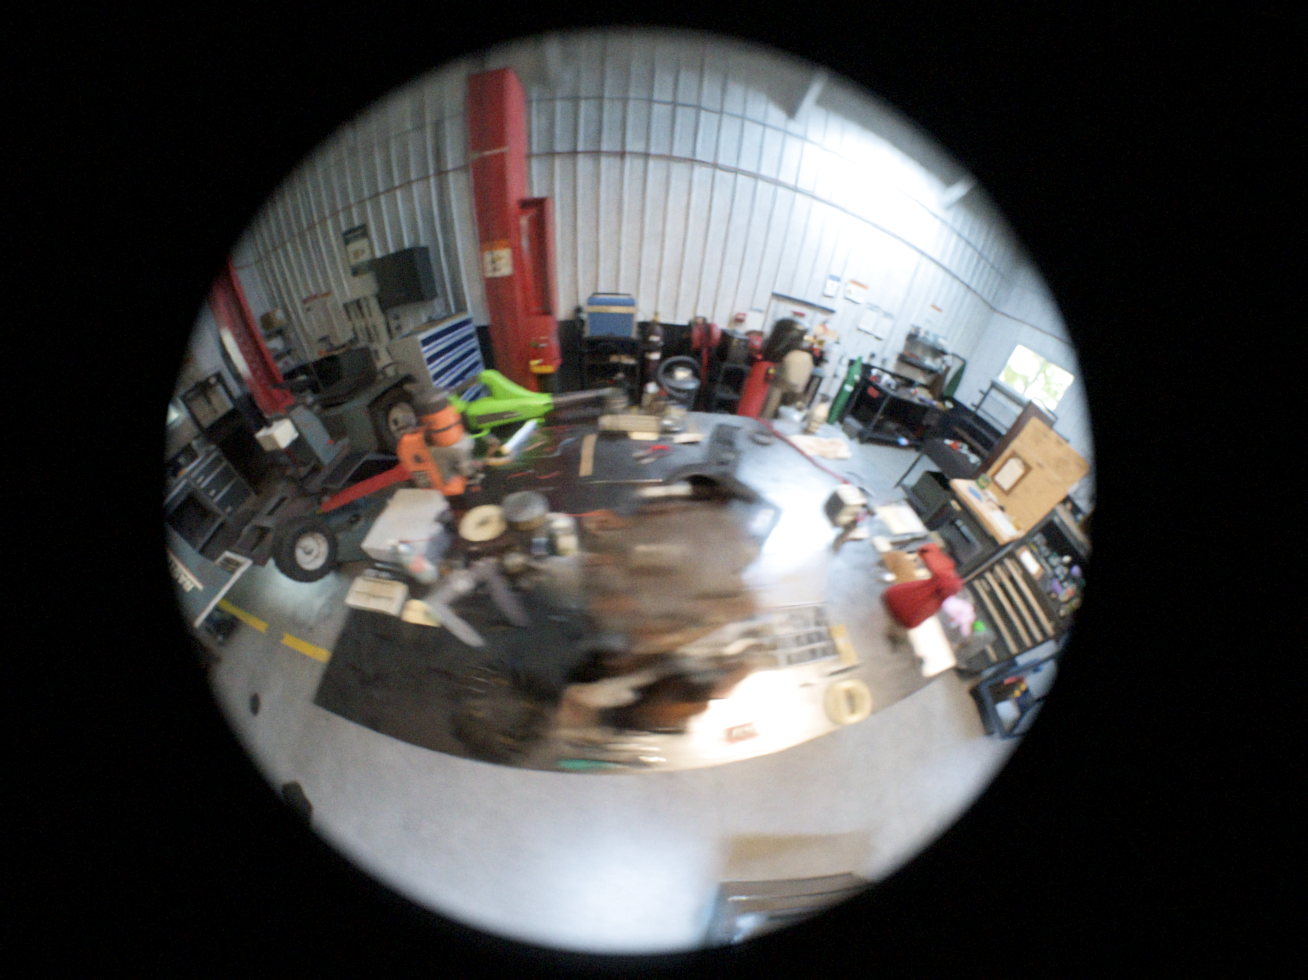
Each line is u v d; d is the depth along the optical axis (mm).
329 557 1072
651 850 635
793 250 2112
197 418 969
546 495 968
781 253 2154
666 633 234
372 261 1682
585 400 1372
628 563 271
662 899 456
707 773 897
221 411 1355
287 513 947
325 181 1001
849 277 2214
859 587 723
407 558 585
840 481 1135
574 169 1611
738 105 1092
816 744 936
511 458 1116
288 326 2002
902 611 599
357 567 1500
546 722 464
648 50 731
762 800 773
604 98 1100
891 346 2734
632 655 264
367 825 460
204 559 425
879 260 1982
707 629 257
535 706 486
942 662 490
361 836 405
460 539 798
